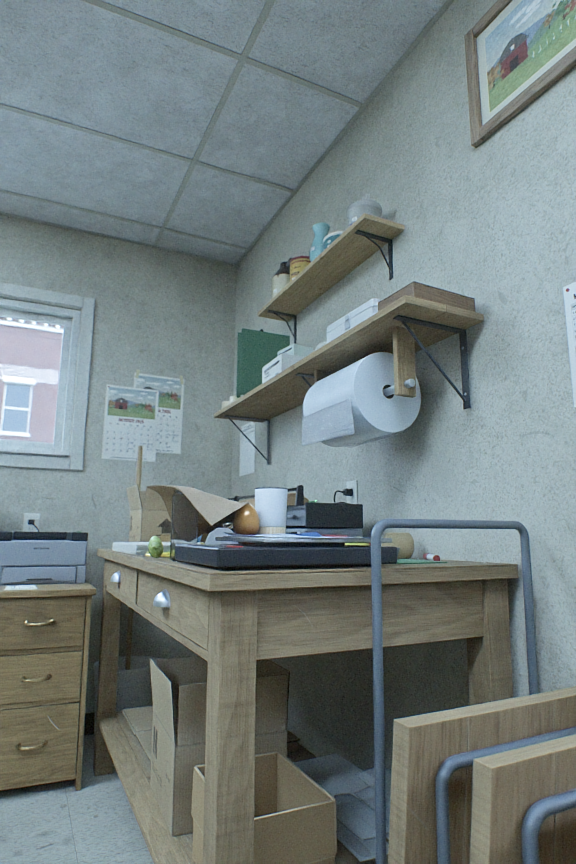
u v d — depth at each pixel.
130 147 2.340
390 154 1.922
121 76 1.967
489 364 1.420
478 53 1.535
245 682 0.965
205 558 1.054
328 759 1.793
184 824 1.350
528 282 1.324
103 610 2.278
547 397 1.249
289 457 2.469
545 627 1.202
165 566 1.235
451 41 1.661
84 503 2.780
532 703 0.954
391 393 1.506
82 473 2.799
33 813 1.857
